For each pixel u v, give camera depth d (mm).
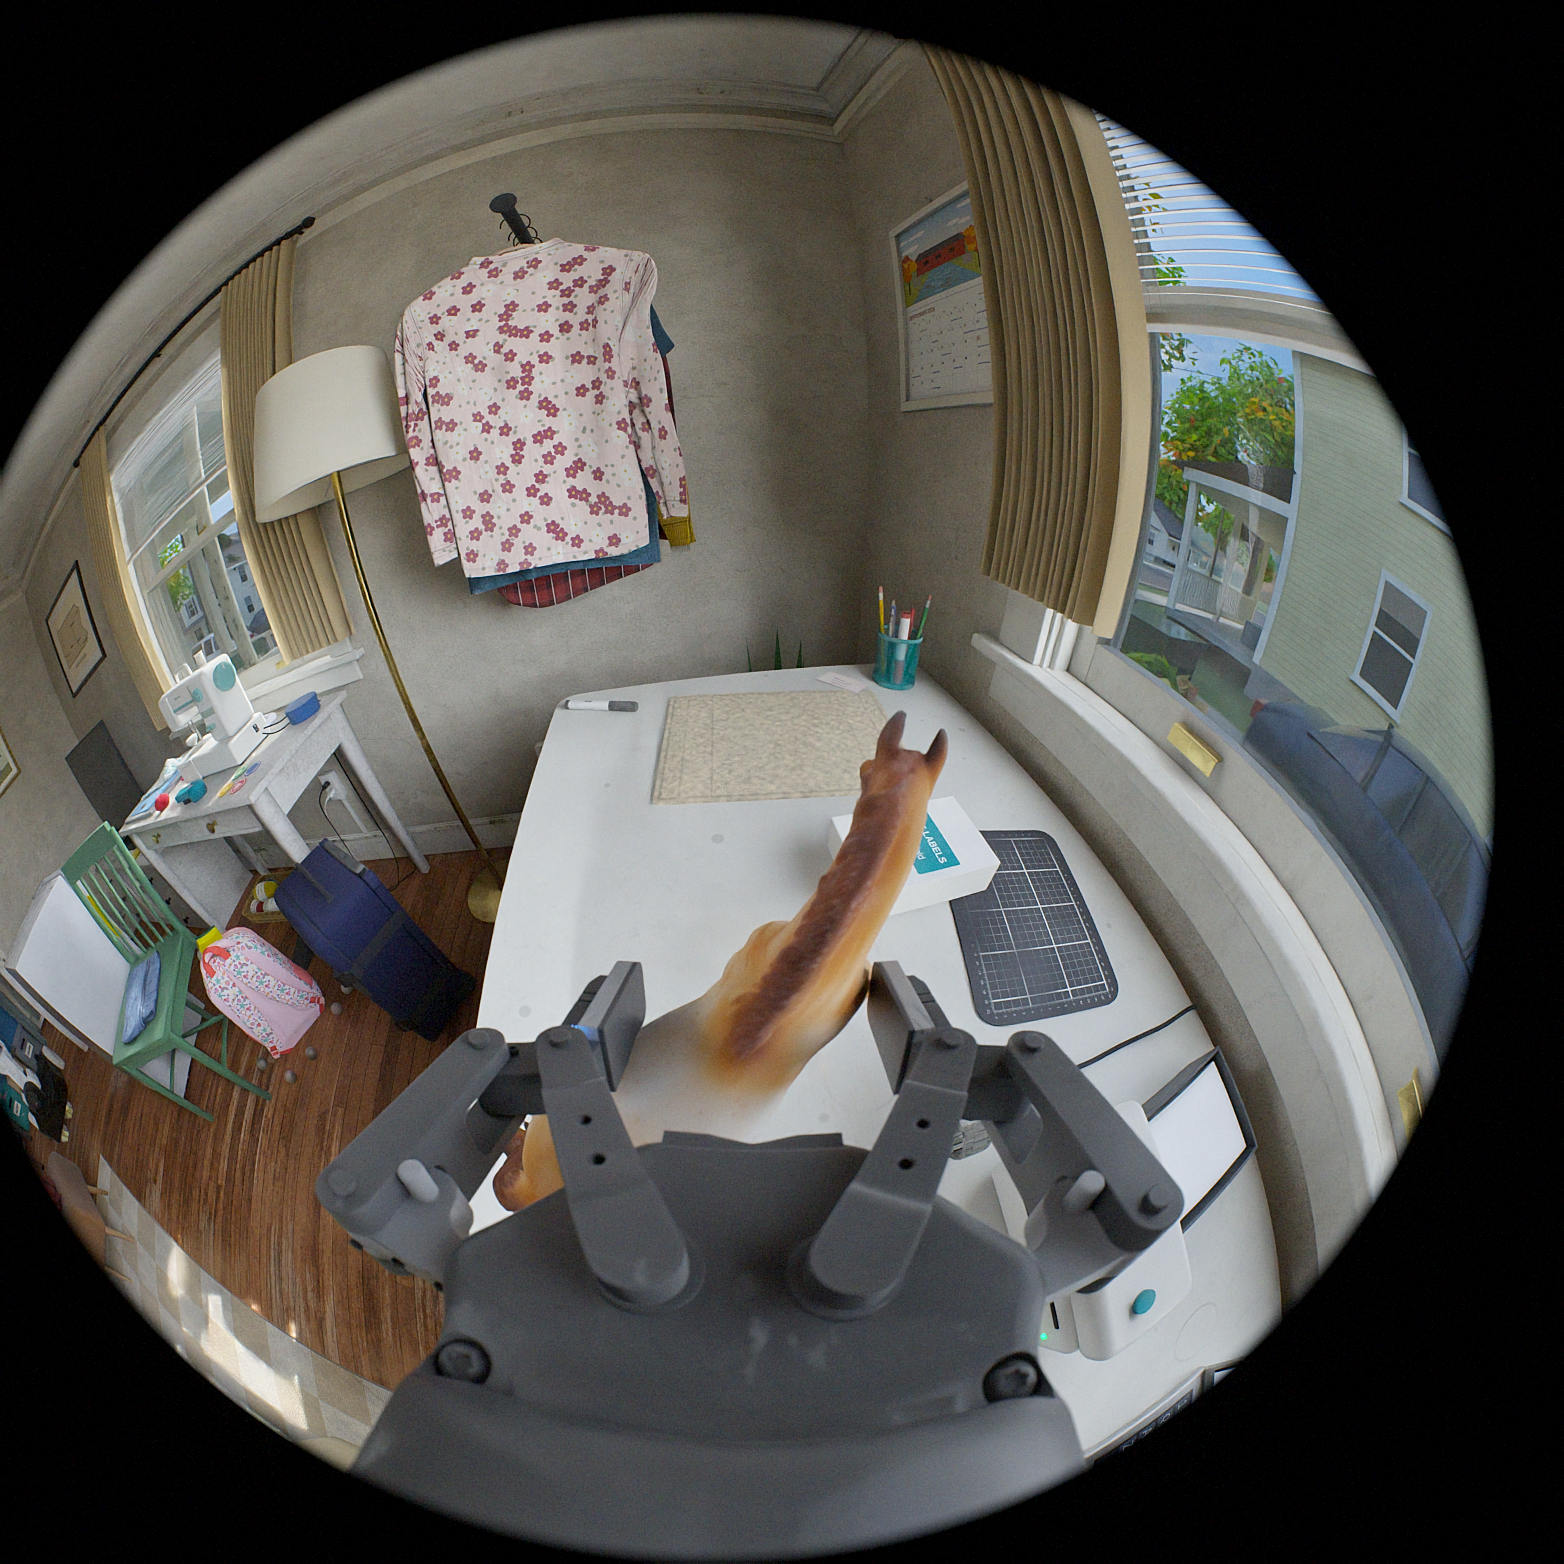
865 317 609
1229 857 231
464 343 390
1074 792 500
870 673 794
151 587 582
